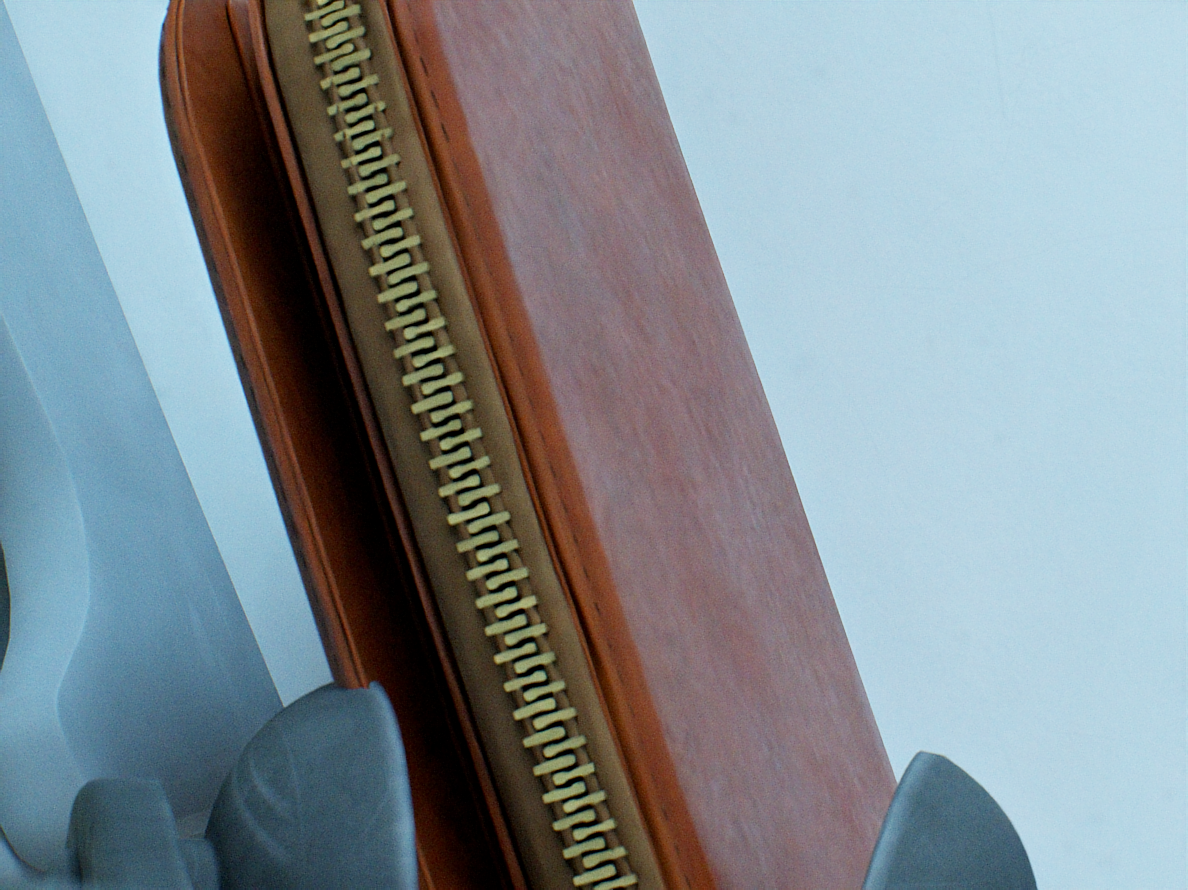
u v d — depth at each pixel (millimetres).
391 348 239
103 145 342
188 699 305
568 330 252
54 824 277
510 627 234
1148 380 318
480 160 245
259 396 244
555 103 273
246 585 334
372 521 255
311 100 245
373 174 242
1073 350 320
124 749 286
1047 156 322
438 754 250
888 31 326
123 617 300
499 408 237
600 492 245
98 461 311
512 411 240
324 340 260
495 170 248
